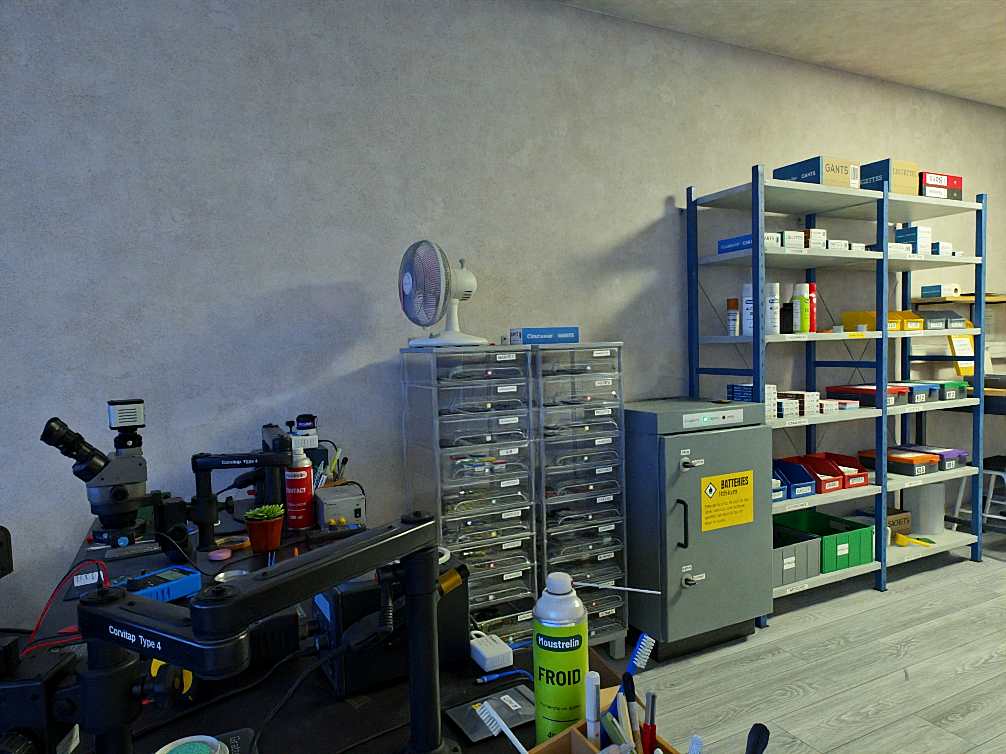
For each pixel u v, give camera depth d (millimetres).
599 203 2852
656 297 3011
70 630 1144
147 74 2077
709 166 3119
